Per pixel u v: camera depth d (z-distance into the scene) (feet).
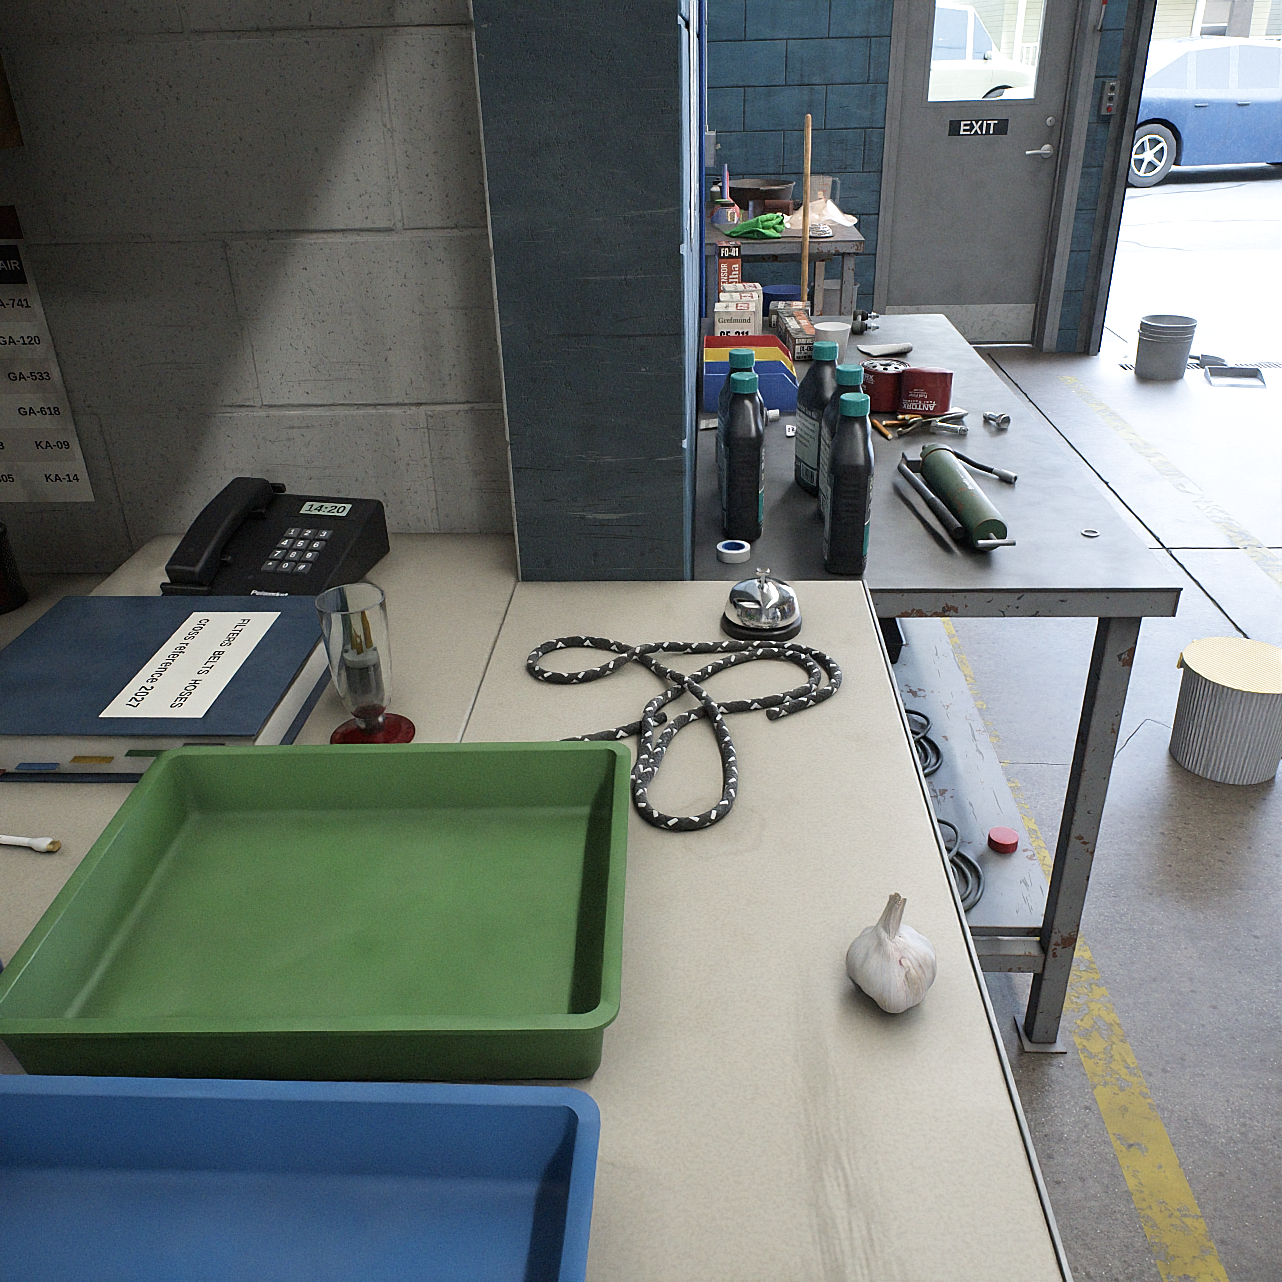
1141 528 12.786
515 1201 1.956
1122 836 7.880
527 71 3.477
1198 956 6.837
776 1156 2.037
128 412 4.593
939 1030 2.286
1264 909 7.188
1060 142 18.808
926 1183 1.981
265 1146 1.980
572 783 2.922
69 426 4.606
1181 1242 5.222
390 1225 1.922
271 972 2.462
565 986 2.402
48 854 2.872
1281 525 12.759
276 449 4.621
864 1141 2.060
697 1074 2.204
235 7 3.872
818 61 18.060
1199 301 23.518
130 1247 1.898
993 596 4.864
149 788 2.782
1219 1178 5.509
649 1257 1.873
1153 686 9.682
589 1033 2.108
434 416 4.524
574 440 4.027
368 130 4.035
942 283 20.072
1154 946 6.922
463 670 3.673
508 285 3.784
